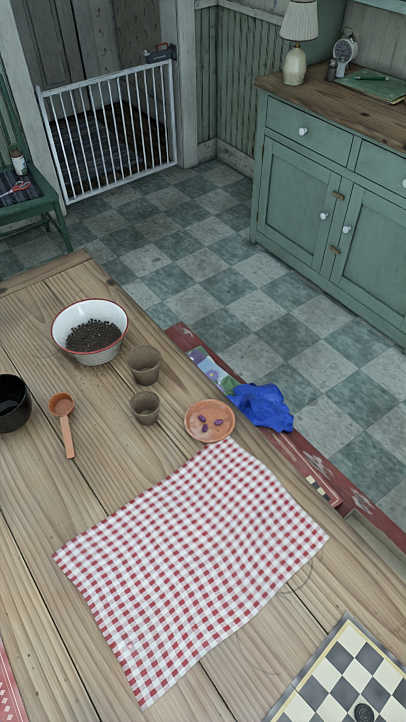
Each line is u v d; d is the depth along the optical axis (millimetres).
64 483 953
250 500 920
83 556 857
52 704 718
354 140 1818
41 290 1338
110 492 939
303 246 2365
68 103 3770
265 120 2154
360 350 2158
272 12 2415
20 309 1288
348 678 729
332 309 2336
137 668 745
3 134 2421
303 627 779
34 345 1201
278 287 2449
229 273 2530
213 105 3083
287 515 900
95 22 3550
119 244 2716
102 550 864
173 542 869
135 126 3717
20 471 972
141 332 1223
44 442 1016
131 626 779
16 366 1156
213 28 2752
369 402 1971
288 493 928
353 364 2105
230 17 2649
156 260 2614
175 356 1168
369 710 697
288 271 2532
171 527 888
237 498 924
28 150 2546
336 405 1964
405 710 702
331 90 1950
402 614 789
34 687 732
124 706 715
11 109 2263
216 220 2855
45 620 793
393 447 1832
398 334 2109
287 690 721
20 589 825
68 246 2436
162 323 2295
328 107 1842
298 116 1987
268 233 2532
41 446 1010
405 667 737
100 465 978
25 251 2690
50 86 3627
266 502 916
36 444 1013
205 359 1538
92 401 1084
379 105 1845
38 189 2250
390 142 1672
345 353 2148
